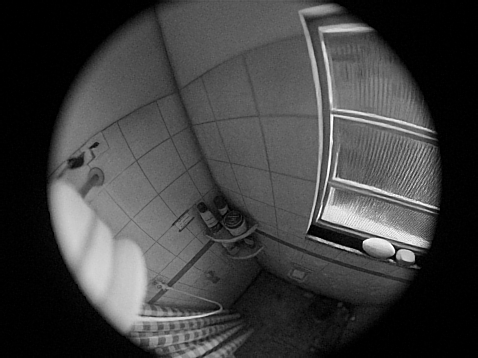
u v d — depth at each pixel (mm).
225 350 293
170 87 341
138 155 324
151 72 262
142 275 84
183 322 376
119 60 159
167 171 424
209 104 325
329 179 308
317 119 191
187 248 553
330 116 206
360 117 168
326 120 218
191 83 305
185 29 174
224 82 250
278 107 224
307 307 941
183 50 233
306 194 316
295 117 216
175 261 500
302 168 279
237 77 224
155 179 391
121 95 219
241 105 271
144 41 182
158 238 424
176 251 502
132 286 65
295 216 400
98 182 217
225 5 101
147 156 351
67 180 133
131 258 91
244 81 223
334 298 845
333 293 729
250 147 341
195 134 467
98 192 224
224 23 138
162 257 442
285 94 197
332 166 281
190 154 486
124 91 221
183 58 256
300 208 362
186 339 248
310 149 238
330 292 751
